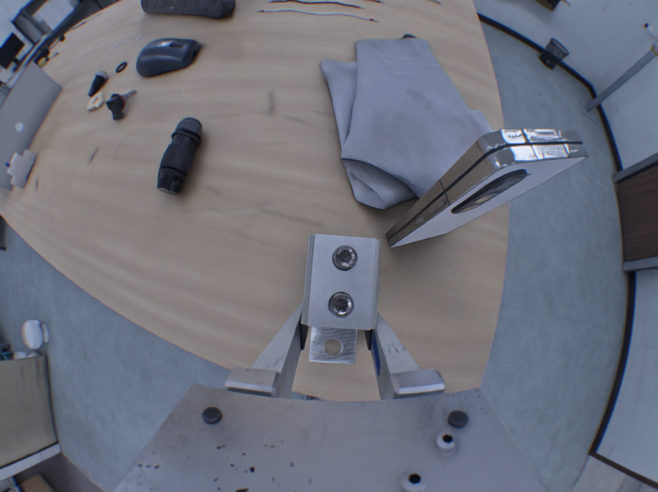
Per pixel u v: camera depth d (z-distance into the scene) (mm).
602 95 1065
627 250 1015
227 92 246
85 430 840
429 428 51
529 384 936
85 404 886
